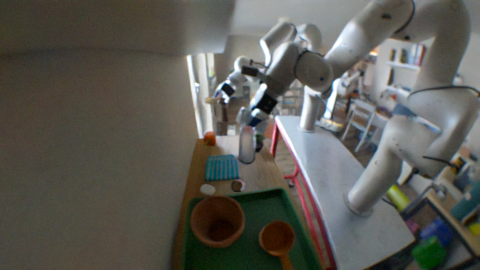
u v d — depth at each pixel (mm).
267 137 2276
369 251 173
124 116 186
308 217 846
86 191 96
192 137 684
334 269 185
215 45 323
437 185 219
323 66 208
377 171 223
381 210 253
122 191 160
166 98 374
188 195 440
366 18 132
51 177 56
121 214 144
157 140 306
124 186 167
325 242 259
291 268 202
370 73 4508
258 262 245
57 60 59
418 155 118
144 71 245
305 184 449
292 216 330
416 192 795
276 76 293
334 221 277
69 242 53
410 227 467
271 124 2716
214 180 495
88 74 105
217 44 309
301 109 3558
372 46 154
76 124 93
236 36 3823
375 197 229
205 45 308
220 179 495
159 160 306
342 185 379
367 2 751
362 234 218
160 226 246
